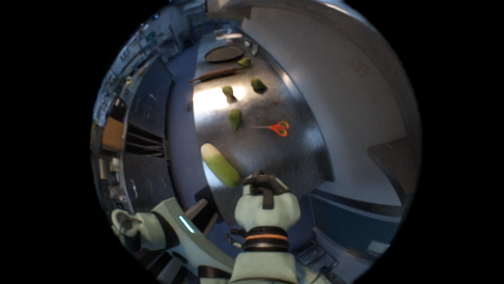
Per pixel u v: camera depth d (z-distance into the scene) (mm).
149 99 636
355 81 139
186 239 155
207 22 1227
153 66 534
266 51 477
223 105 406
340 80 191
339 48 113
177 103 1273
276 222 91
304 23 130
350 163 253
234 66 473
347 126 239
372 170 149
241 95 428
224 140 375
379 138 117
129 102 295
